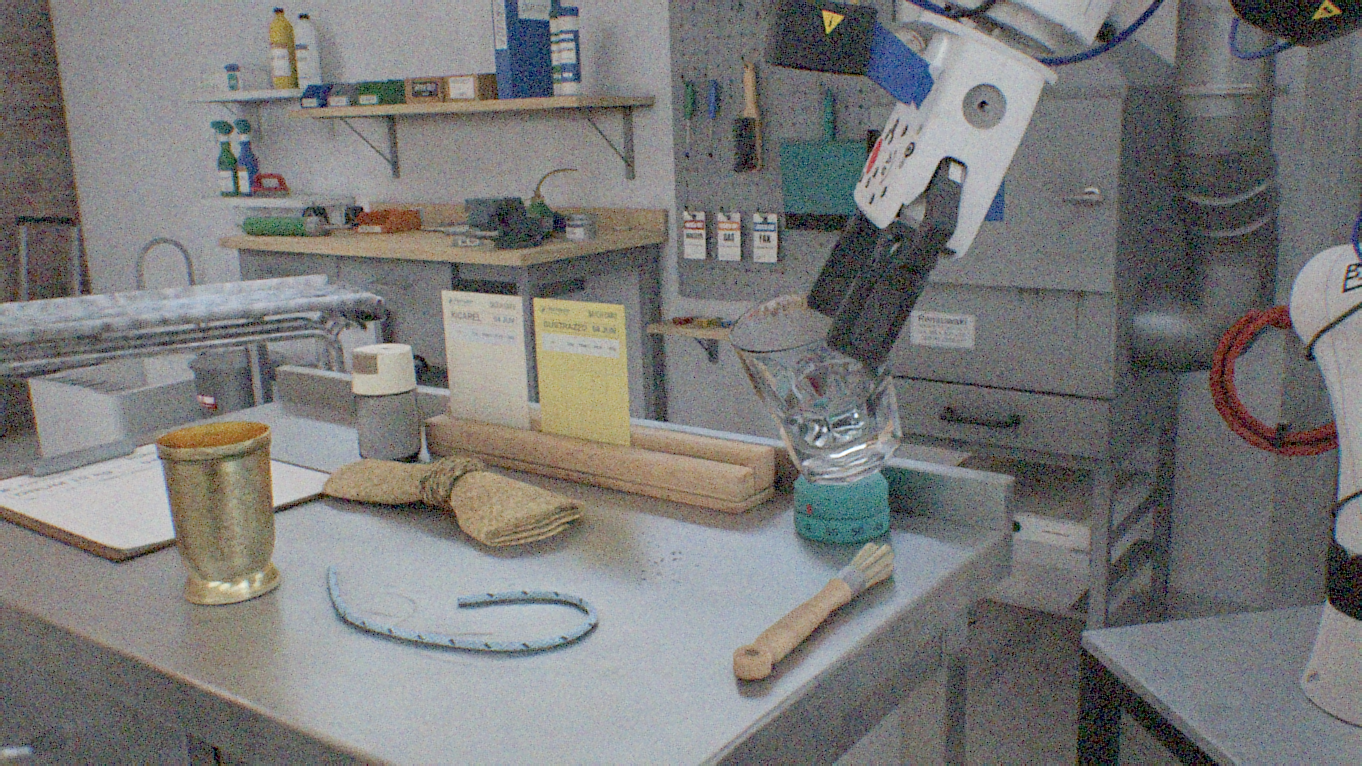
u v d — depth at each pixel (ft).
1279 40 7.821
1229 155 6.215
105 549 3.020
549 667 2.318
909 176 1.871
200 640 2.494
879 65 1.936
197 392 14.127
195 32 14.690
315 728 2.113
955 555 2.824
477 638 2.459
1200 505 8.715
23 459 15.144
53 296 16.978
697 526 3.082
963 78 1.844
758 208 10.098
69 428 14.478
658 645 2.398
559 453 3.497
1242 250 6.640
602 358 3.445
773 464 3.269
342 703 2.201
